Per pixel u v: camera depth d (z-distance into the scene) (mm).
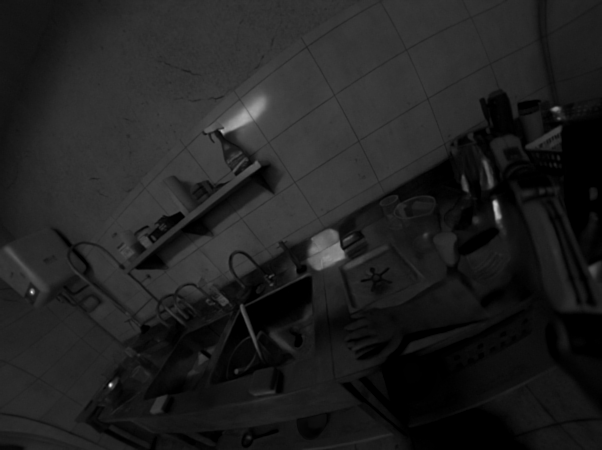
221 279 1201
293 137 848
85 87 743
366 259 806
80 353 1264
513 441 480
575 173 345
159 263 1133
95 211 1033
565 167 370
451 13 601
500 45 627
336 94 770
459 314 382
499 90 393
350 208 980
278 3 632
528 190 284
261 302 1029
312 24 665
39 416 886
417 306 449
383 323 461
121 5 595
